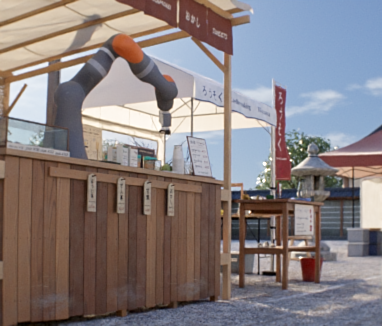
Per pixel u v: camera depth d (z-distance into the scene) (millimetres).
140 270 3961
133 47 3766
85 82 3767
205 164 4774
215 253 4750
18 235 3116
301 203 6141
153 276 4073
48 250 3291
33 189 3219
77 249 3481
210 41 4741
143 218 4011
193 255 4493
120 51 3763
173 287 4261
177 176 4322
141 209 3997
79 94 3665
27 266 3156
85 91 3785
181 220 4379
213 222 4742
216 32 4823
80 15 4990
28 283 3155
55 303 3313
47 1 4672
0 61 5942
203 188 4639
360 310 4120
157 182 4132
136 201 3955
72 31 5285
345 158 13219
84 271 3521
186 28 4438
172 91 3972
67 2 4674
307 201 6170
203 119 8366
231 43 4997
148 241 4044
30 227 3189
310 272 6676
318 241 6483
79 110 3671
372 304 4510
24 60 5917
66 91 3637
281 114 8123
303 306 4413
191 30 4513
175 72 6381
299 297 5042
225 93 5036
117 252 3777
